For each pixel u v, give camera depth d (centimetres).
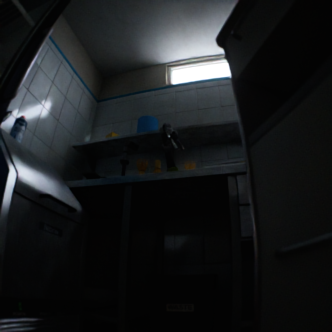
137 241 174.6
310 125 24.8
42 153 164.0
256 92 44.3
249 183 34.7
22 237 70.8
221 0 175.2
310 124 24.8
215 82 218.5
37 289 71.6
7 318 55.1
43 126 166.5
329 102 21.8
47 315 72.1
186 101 217.6
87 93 231.6
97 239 184.0
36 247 76.6
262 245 30.1
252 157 36.0
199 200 142.8
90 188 129.7
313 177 23.6
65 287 87.1
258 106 42.5
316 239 19.0
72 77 206.4
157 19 199.3
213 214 168.1
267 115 42.3
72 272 94.0
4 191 66.4
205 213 167.7
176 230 170.5
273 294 25.4
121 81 256.0
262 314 26.0
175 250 164.4
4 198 65.8
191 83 225.4
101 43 224.1
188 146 194.5
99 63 249.1
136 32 213.3
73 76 207.7
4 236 63.0
